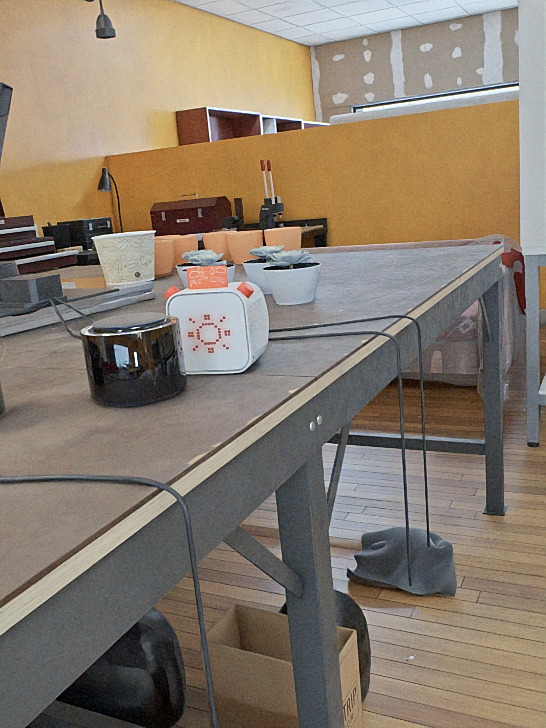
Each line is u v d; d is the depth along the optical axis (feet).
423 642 5.661
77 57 19.264
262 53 28.886
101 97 20.176
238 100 27.217
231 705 4.288
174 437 2.275
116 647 4.688
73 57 19.126
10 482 2.028
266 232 7.496
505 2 28.067
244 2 24.308
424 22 30.271
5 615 1.430
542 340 14.968
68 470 2.077
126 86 21.162
